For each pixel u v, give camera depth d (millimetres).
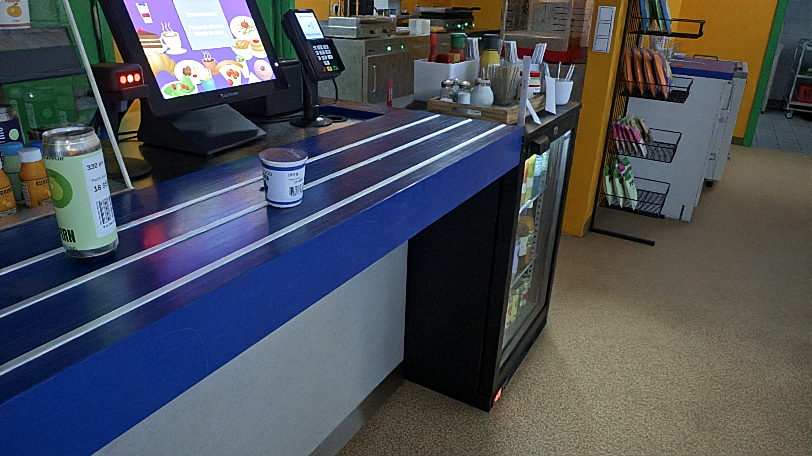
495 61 1697
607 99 2756
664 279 2574
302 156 766
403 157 1036
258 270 612
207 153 1066
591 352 2020
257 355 1133
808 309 2344
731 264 2745
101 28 2857
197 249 645
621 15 2602
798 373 1920
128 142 1158
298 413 1319
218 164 1028
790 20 6947
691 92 3040
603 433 1636
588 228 3113
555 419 1689
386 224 844
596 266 2681
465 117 1477
